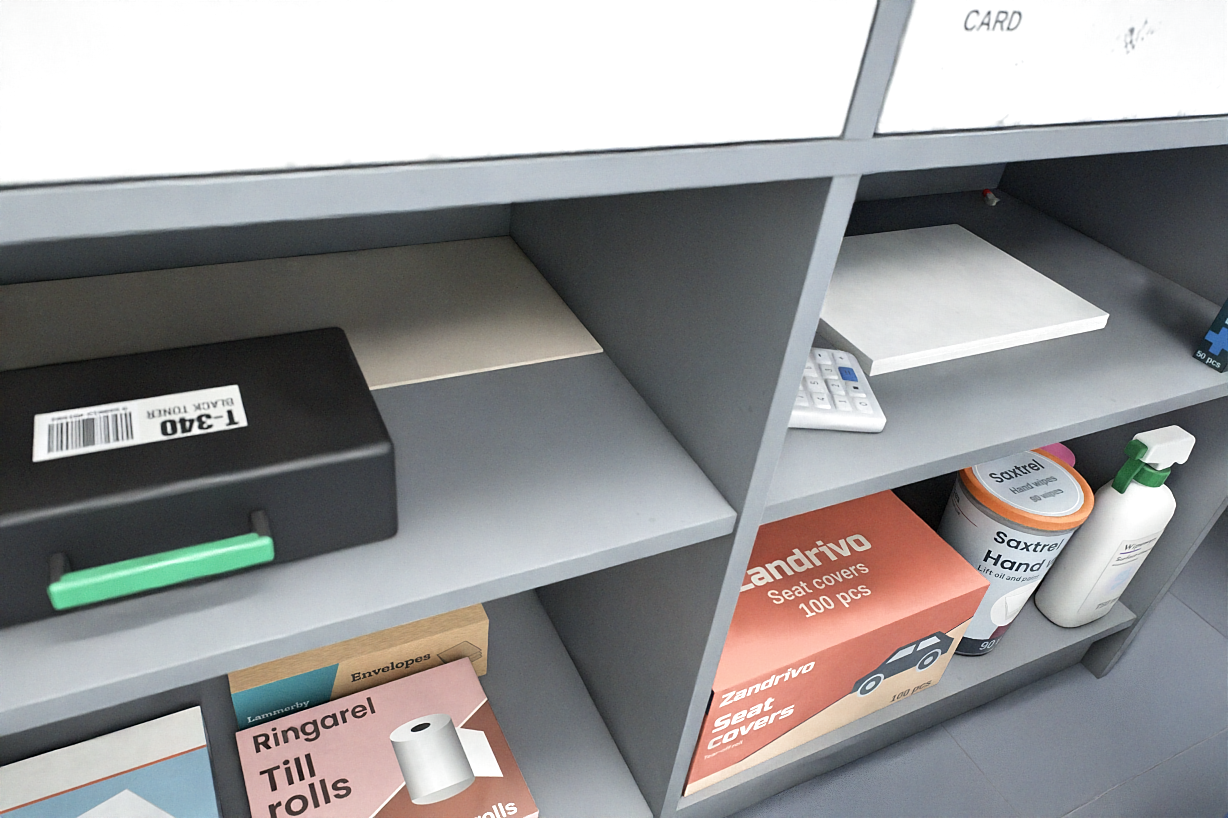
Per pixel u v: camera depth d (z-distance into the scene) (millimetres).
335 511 487
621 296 672
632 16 342
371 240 810
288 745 746
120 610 459
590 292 722
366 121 320
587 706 887
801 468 622
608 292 691
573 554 528
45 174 285
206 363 519
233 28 284
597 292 710
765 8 365
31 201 288
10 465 432
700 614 648
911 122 438
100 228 302
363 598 483
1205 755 1071
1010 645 1018
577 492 574
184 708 834
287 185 321
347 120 317
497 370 678
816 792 972
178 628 454
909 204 1067
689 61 364
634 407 659
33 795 701
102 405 477
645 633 745
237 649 449
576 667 922
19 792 702
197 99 292
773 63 382
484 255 825
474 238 856
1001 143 475
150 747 745
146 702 835
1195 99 528
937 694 949
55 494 420
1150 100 510
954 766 1018
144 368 508
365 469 479
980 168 1118
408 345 687
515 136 349
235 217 319
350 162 327
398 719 778
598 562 540
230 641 451
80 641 441
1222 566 1360
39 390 481
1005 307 834
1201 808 1011
